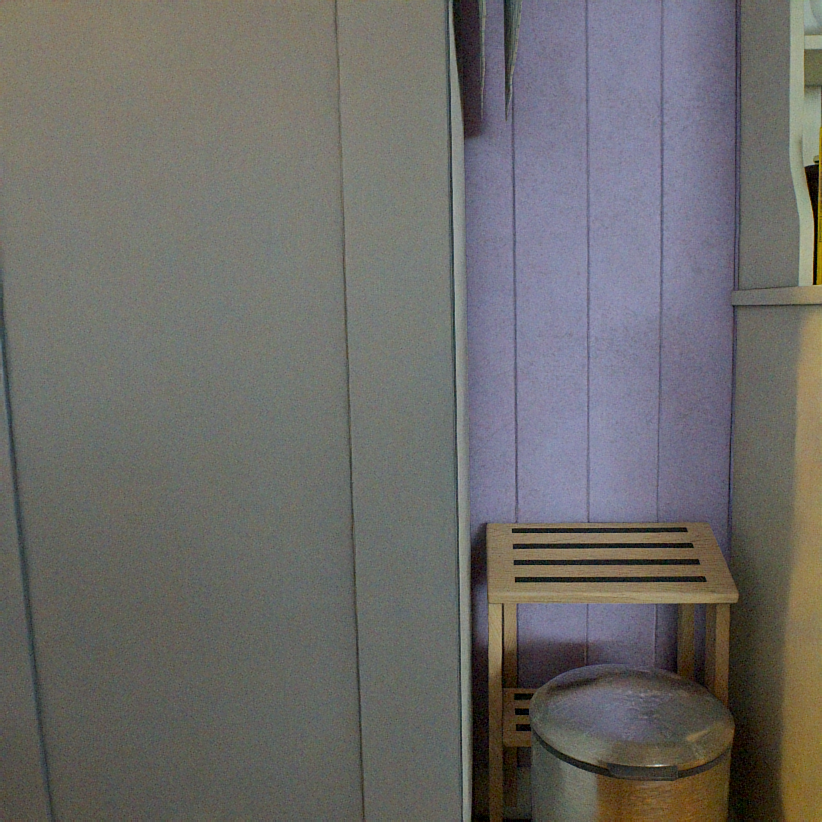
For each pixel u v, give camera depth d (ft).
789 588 3.350
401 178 2.199
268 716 2.459
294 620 2.411
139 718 2.497
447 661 2.363
